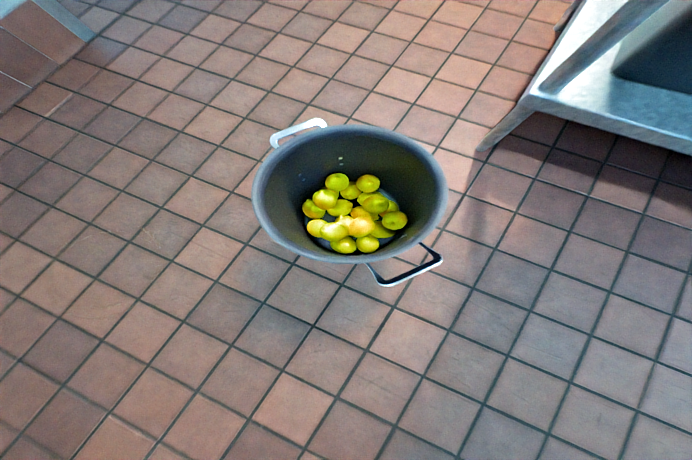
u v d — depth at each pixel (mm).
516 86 740
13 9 691
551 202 641
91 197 691
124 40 845
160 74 800
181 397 551
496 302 581
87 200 688
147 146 728
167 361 572
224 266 626
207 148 719
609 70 449
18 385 569
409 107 735
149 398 553
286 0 869
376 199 516
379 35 811
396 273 607
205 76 790
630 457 496
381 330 575
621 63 426
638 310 566
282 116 740
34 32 743
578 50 363
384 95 750
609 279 586
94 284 625
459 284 596
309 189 595
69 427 543
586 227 621
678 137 413
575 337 556
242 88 773
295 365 560
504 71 756
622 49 442
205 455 521
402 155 424
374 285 601
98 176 707
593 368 539
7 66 738
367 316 583
